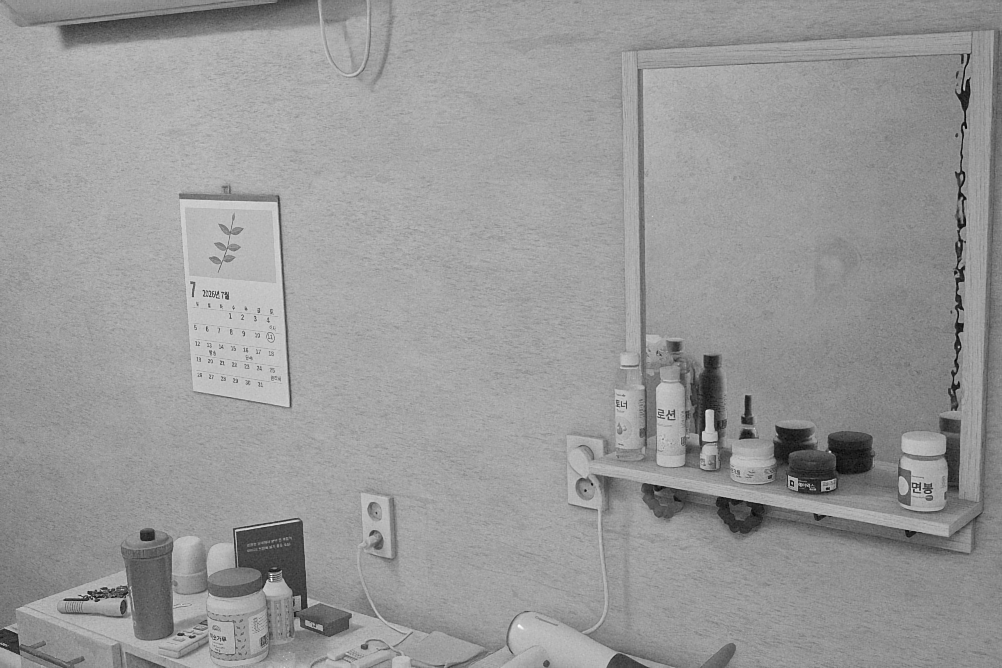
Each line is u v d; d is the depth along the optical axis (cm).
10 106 310.0
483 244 226.9
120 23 279.6
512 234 222.6
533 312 222.4
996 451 177.0
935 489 172.7
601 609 223.1
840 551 193.6
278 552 250.1
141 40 276.1
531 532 230.1
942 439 172.7
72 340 308.9
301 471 265.5
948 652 185.6
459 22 222.7
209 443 282.7
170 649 235.9
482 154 224.0
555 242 217.3
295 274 257.7
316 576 267.6
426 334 238.4
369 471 253.2
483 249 227.1
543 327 221.6
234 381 273.3
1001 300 173.5
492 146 222.4
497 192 223.2
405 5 229.6
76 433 313.9
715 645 209.9
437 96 228.2
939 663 186.7
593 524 221.4
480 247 227.4
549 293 219.7
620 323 211.7
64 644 253.2
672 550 212.2
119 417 301.9
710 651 210.6
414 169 234.1
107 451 307.0
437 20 225.6
